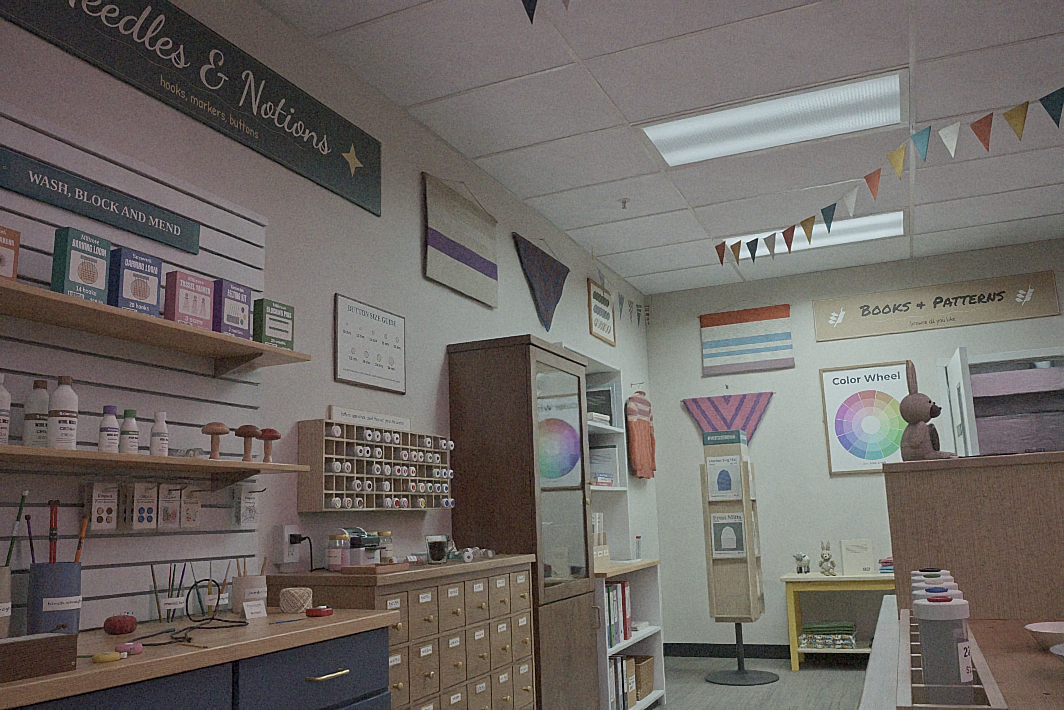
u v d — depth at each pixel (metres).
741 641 5.413
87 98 2.132
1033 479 1.372
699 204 4.864
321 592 2.463
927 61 3.316
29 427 1.802
